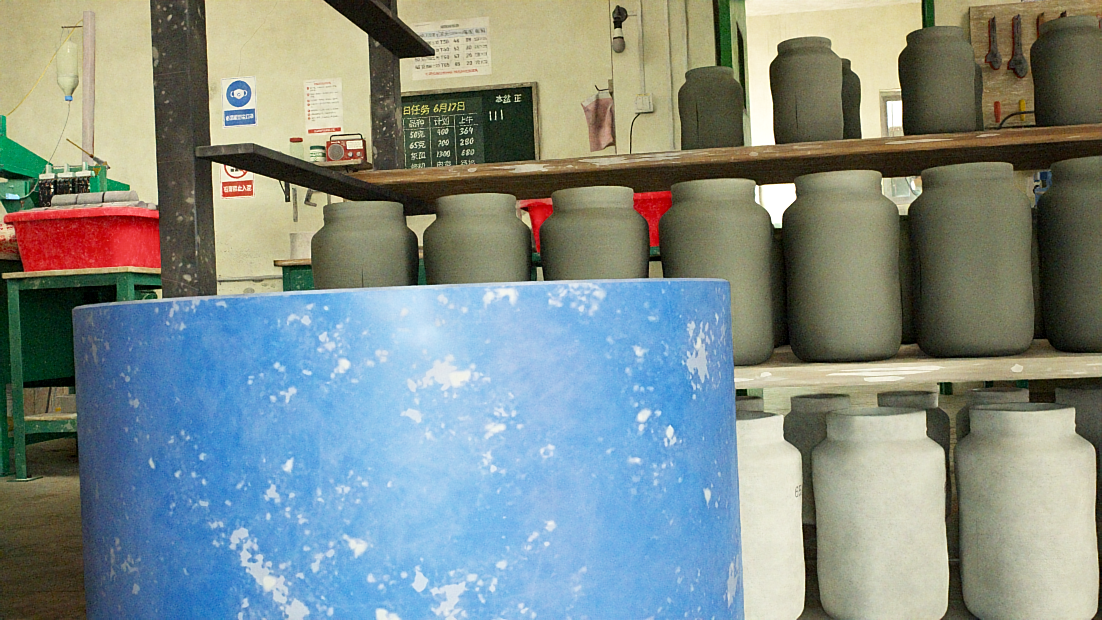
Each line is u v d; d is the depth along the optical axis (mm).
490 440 415
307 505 410
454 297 413
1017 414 751
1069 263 753
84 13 4527
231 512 417
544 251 815
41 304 4053
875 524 757
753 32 9177
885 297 766
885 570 755
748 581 767
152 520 436
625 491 442
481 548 414
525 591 419
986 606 761
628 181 1127
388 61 1289
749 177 1138
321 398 410
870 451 761
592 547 432
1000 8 5178
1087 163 750
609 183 1137
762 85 9167
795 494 783
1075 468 738
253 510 415
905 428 767
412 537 410
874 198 768
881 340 765
